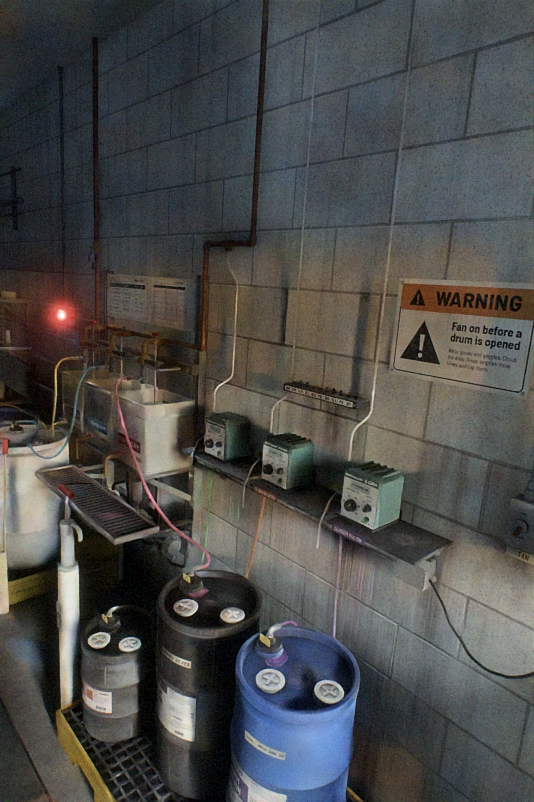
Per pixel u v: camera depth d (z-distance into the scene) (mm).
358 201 1614
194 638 1617
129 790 1798
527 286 1269
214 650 1614
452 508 1482
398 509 1553
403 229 1508
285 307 1896
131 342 2777
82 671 1931
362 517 1516
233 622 1639
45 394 3818
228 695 1669
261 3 1832
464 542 1465
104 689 1871
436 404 1486
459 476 1456
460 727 1535
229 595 1811
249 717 1371
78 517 3584
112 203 2777
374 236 1583
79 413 2656
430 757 1624
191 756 1699
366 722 1808
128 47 2504
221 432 1983
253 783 1389
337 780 1403
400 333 1546
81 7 2359
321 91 1676
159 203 2441
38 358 3850
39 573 3006
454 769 1564
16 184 3823
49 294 3565
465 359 1405
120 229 2742
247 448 2057
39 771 1971
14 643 2637
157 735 1803
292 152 1795
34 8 2396
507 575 1383
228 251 2000
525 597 1353
